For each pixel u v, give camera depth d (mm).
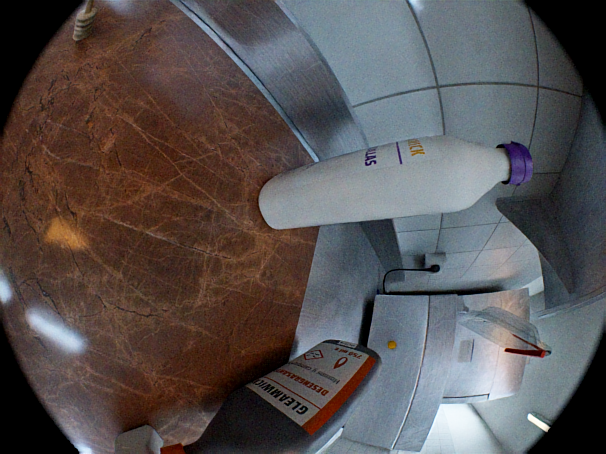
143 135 83
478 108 140
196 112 118
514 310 552
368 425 273
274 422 74
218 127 139
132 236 80
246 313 151
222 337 125
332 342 198
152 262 91
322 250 280
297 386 116
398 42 118
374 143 273
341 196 125
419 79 152
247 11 92
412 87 166
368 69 166
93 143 51
